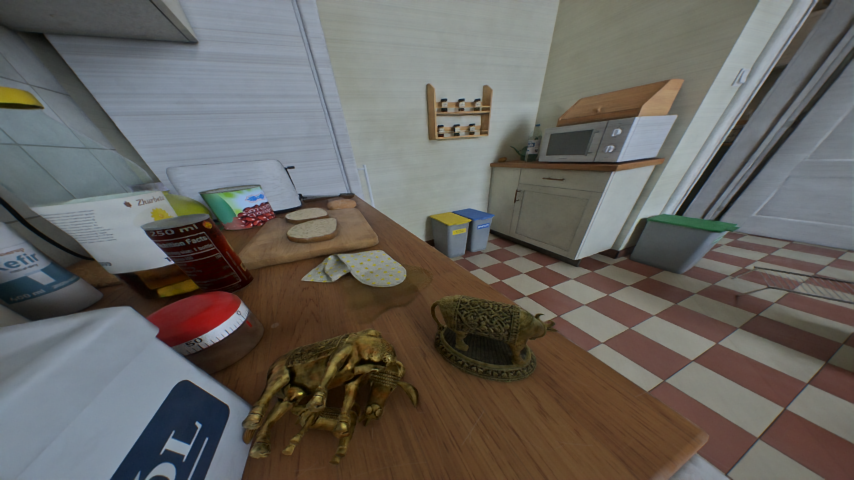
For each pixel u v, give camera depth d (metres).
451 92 1.451
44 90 0.465
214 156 0.677
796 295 1.154
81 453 0.059
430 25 1.228
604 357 0.912
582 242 1.412
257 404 0.108
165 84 0.568
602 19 1.269
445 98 1.396
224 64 0.589
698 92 1.064
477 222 1.708
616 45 1.255
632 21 1.172
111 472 0.063
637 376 0.831
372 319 0.206
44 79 0.474
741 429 0.664
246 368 0.167
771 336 0.944
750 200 1.764
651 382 0.807
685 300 1.181
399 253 0.335
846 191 1.445
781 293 1.175
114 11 0.422
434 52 1.301
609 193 1.235
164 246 0.216
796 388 0.754
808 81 1.430
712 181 1.909
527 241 1.808
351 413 0.125
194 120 0.621
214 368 0.161
